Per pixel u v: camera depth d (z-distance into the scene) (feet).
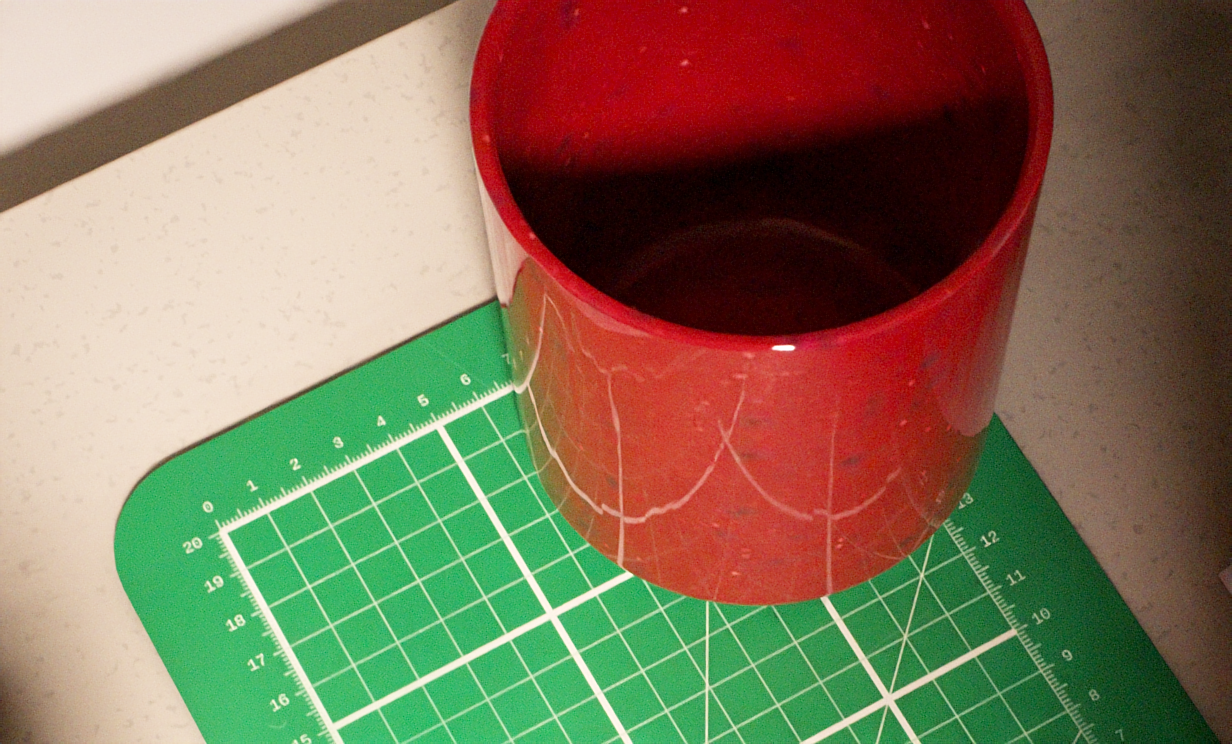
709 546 1.604
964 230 1.674
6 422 1.767
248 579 1.717
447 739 1.678
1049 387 1.784
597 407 1.492
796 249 1.790
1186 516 1.750
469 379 1.771
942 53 1.559
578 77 1.582
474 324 1.787
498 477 1.745
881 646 1.704
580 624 1.707
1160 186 1.842
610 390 1.460
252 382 1.780
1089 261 1.820
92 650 1.708
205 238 1.820
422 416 1.761
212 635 1.702
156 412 1.771
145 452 1.760
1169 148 1.853
